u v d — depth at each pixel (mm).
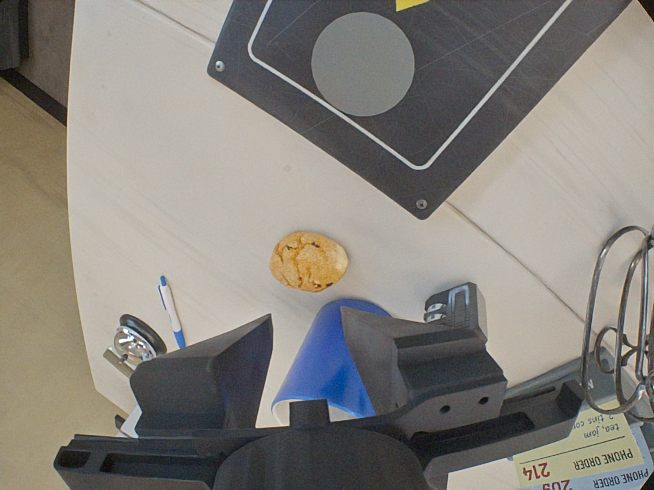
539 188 168
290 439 67
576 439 212
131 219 299
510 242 193
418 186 179
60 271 996
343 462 61
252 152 216
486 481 399
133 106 223
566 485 224
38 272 947
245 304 314
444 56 137
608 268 177
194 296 336
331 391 191
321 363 210
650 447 186
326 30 145
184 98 207
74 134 260
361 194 209
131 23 184
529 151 159
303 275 218
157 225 291
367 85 156
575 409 83
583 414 214
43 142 1254
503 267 204
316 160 205
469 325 187
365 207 213
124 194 282
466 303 203
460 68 137
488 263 206
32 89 1393
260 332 141
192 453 88
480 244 201
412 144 166
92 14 186
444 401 82
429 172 172
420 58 141
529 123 151
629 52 114
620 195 151
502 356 249
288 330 316
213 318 348
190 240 287
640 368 109
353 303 254
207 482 78
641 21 105
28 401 720
